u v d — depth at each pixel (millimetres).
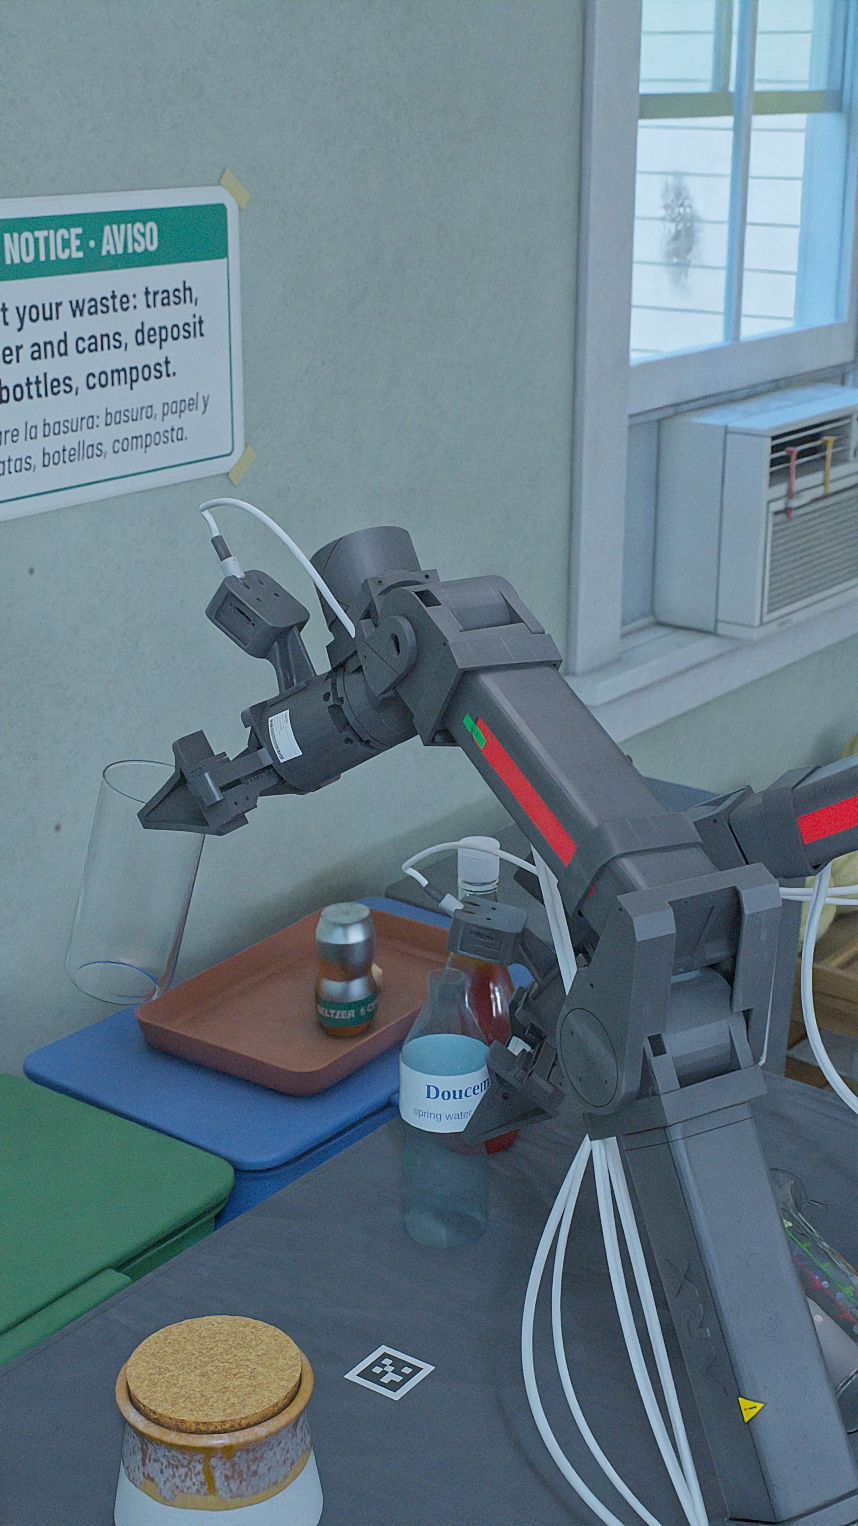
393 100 2237
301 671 1199
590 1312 1347
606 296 2613
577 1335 1323
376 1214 1460
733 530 2879
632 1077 959
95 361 1962
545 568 2663
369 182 2232
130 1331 1325
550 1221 1041
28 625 1964
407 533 1183
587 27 2486
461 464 2470
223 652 2195
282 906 2365
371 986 1954
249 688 2241
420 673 1088
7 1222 1649
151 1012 1957
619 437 2705
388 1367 1289
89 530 2003
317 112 2144
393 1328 1329
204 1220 1691
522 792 1026
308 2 2100
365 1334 1323
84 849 2087
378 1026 1976
